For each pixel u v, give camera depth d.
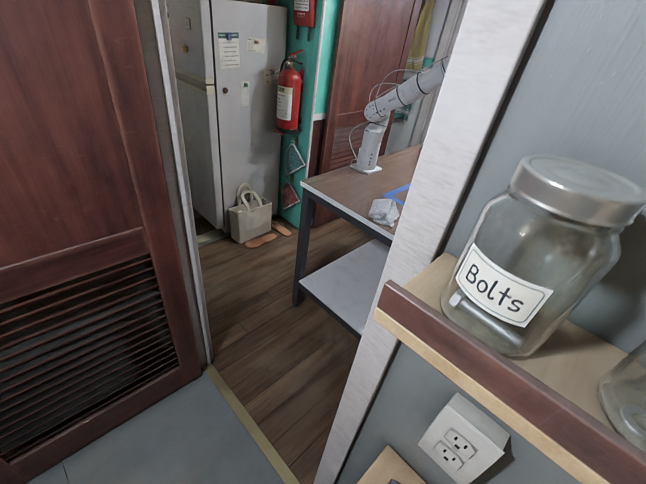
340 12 1.762
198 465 1.225
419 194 0.331
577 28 0.212
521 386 0.194
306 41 1.875
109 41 0.661
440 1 2.680
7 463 1.030
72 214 0.790
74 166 0.741
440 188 0.311
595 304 0.260
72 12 0.608
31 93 0.628
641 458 0.161
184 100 2.012
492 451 0.354
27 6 0.566
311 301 1.982
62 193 0.752
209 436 1.310
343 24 1.795
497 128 0.268
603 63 0.209
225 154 2.073
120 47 0.678
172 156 0.922
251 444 1.302
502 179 0.279
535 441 0.200
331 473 0.773
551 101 0.235
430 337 0.234
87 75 0.671
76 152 0.729
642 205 0.166
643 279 0.233
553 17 0.218
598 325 0.264
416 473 0.526
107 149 0.769
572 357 0.244
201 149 2.078
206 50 1.667
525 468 0.368
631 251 0.232
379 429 0.569
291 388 1.514
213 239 2.382
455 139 0.284
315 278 1.818
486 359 0.205
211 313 1.827
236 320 1.805
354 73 2.066
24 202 0.712
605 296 0.253
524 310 0.204
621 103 0.209
